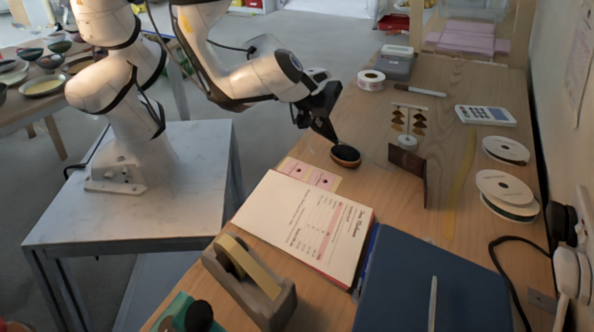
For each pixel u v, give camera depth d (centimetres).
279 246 55.0
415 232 56.8
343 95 100.4
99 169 77.0
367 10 374.4
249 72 61.6
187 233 64.6
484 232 56.2
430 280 44.0
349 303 47.8
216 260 50.6
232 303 48.9
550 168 65.5
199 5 57.1
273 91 61.1
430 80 104.7
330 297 48.7
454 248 54.0
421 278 44.3
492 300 41.7
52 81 132.8
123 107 68.2
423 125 73.7
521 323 44.8
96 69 65.9
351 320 46.0
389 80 106.8
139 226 67.0
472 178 66.7
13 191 163.5
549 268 50.7
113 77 65.7
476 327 39.3
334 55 286.7
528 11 102.7
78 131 207.4
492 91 95.9
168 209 70.3
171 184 76.9
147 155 75.6
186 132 95.8
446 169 69.4
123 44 67.8
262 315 43.5
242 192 106.3
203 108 221.6
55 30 412.5
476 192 63.6
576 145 50.6
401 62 111.3
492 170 64.4
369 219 58.4
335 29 350.2
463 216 59.1
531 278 49.6
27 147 196.1
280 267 53.0
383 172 69.8
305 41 324.2
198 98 234.9
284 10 437.3
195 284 51.8
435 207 61.1
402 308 41.4
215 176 78.2
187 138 93.0
